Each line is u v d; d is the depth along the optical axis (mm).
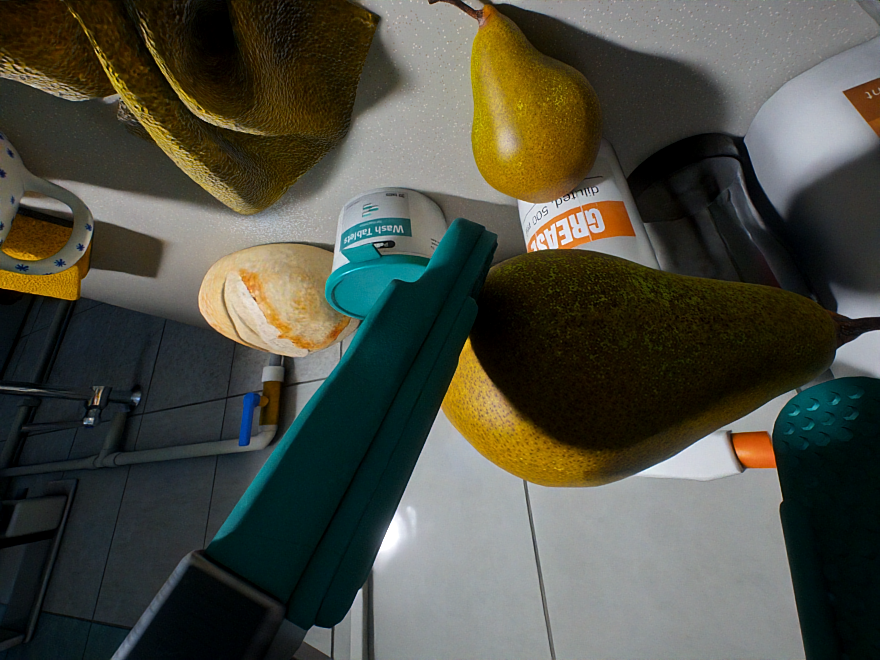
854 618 55
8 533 574
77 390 593
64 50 143
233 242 339
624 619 277
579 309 73
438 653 323
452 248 64
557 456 75
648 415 70
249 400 458
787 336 69
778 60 212
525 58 168
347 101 211
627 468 76
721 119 251
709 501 279
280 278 320
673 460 181
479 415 84
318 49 182
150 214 291
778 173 235
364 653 343
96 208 279
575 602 293
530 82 169
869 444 62
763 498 266
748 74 219
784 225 243
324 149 242
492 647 308
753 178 265
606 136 256
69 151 228
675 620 265
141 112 150
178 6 133
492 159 193
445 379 50
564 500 321
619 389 69
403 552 367
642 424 70
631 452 73
